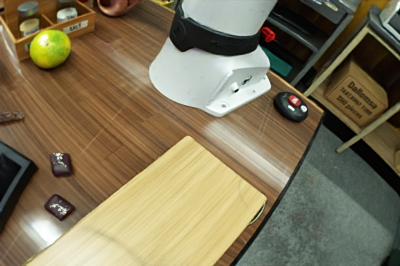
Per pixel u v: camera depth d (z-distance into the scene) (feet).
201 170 0.829
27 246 0.634
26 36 0.997
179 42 1.011
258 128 1.308
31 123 0.921
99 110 1.076
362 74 4.166
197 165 0.836
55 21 1.302
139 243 0.626
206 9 0.849
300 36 4.134
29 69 1.071
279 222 3.626
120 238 0.617
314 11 4.842
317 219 3.850
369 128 4.136
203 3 0.837
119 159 0.975
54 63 1.046
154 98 1.213
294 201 3.942
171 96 1.225
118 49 1.345
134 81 1.239
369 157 5.351
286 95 1.464
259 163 1.177
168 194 0.745
